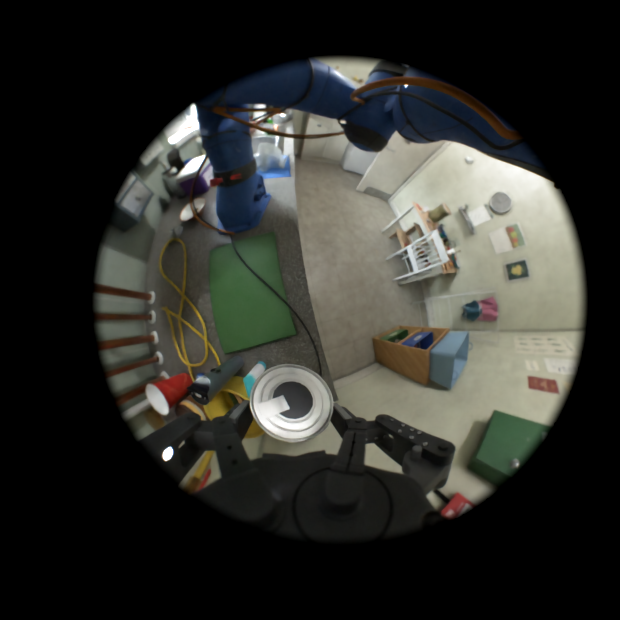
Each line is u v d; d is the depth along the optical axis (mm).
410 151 716
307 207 1268
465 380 496
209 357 166
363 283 1410
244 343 202
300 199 1244
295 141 976
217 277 189
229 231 198
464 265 1069
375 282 1478
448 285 1382
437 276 1536
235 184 132
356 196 1619
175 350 118
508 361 314
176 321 132
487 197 426
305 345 262
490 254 682
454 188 738
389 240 1705
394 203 1811
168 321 118
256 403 60
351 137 105
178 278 142
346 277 1339
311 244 1236
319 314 1186
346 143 1089
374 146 115
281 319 240
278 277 246
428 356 686
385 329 1456
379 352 1268
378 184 1485
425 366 688
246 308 213
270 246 244
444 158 563
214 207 185
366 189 1612
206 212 174
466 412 276
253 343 210
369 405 698
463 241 978
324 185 1419
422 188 1165
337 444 393
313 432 57
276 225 264
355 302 1343
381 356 1240
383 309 1476
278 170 274
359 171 1704
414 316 1703
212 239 191
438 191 968
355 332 1302
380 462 233
